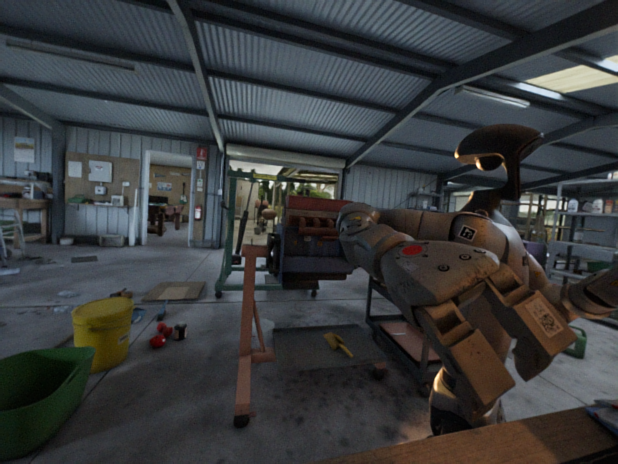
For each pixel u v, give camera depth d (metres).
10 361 1.144
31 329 1.815
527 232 4.593
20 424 0.912
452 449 0.229
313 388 1.452
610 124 3.540
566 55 2.238
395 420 1.273
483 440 0.241
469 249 0.192
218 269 3.766
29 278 2.796
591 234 7.889
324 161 5.631
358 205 0.427
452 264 0.181
